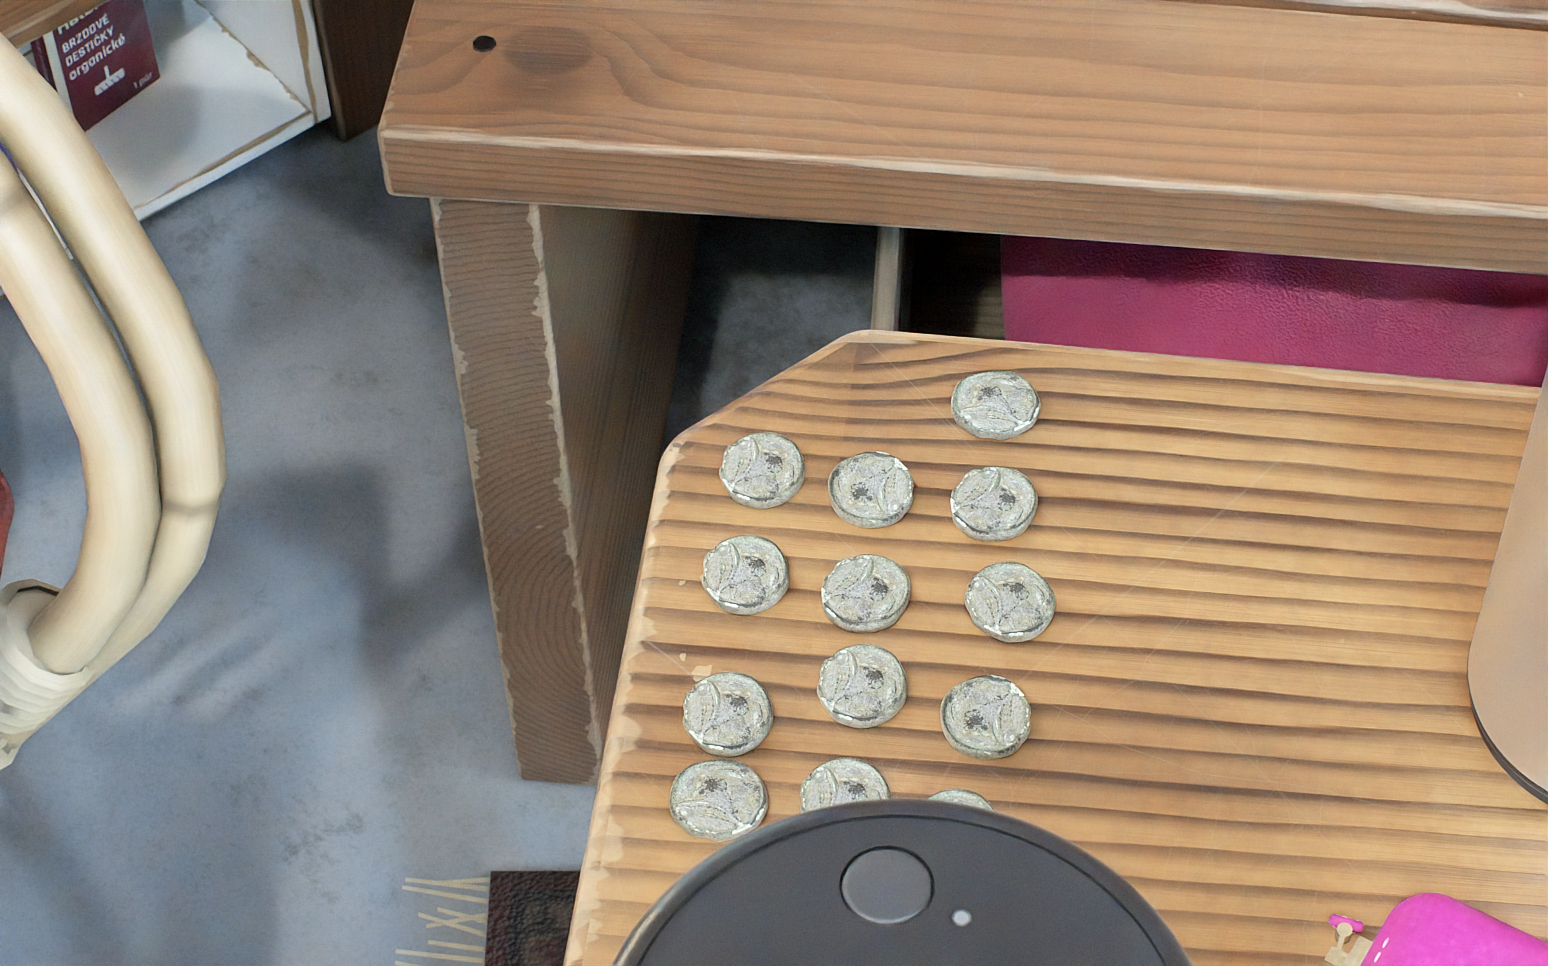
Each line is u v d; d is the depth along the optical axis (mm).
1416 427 596
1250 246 1009
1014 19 1040
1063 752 548
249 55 1617
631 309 1325
